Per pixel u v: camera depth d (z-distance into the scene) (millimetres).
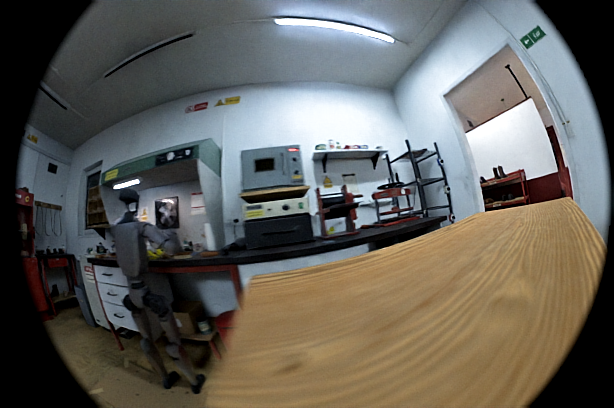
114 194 966
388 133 1949
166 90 1302
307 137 1732
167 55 882
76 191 951
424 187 1882
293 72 1667
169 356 714
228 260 819
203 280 1336
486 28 439
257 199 1331
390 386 67
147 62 814
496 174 1576
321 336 152
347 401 62
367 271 352
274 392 75
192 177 1324
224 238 1411
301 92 1811
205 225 1251
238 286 842
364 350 117
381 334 135
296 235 1088
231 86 1663
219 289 1355
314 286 317
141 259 577
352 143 1821
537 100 1161
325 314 202
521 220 289
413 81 1625
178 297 1241
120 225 531
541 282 63
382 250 521
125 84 861
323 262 912
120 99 986
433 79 1329
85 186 1100
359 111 1917
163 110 1459
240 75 1533
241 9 746
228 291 1369
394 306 183
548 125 1239
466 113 2513
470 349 65
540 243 126
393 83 1940
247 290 321
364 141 1856
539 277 72
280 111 1724
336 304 227
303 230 1100
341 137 1807
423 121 1683
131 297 486
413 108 1781
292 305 241
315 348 132
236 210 1500
